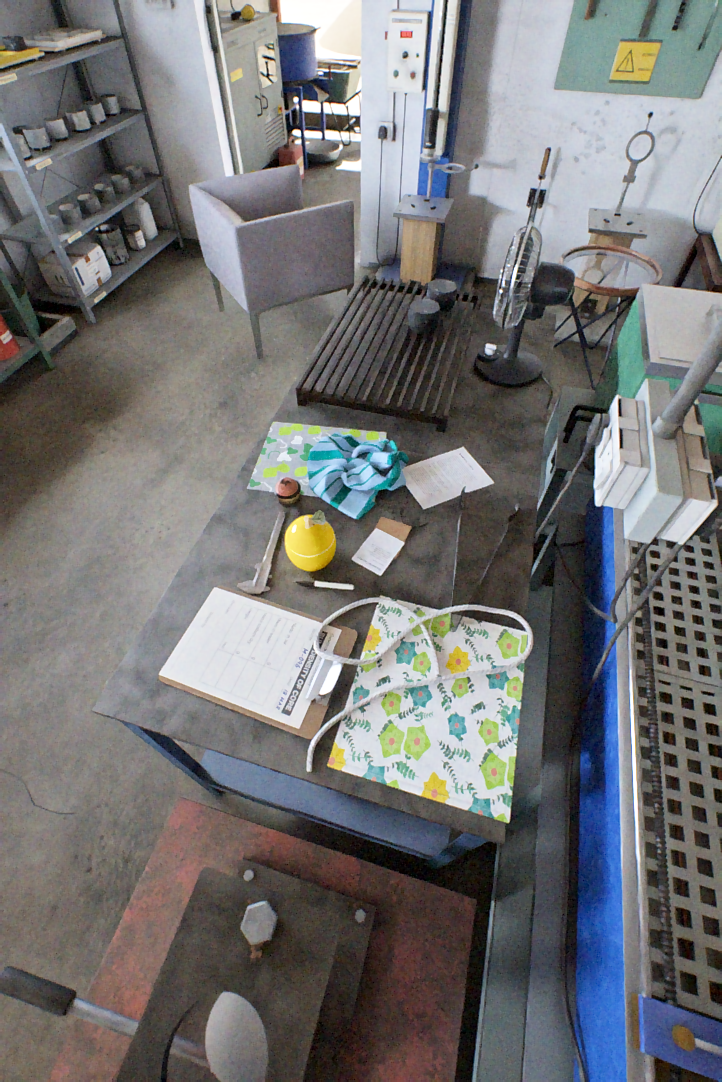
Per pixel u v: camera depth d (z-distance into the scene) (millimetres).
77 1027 786
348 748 869
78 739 1649
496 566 1105
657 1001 632
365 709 910
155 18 2935
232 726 893
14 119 2961
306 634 1000
